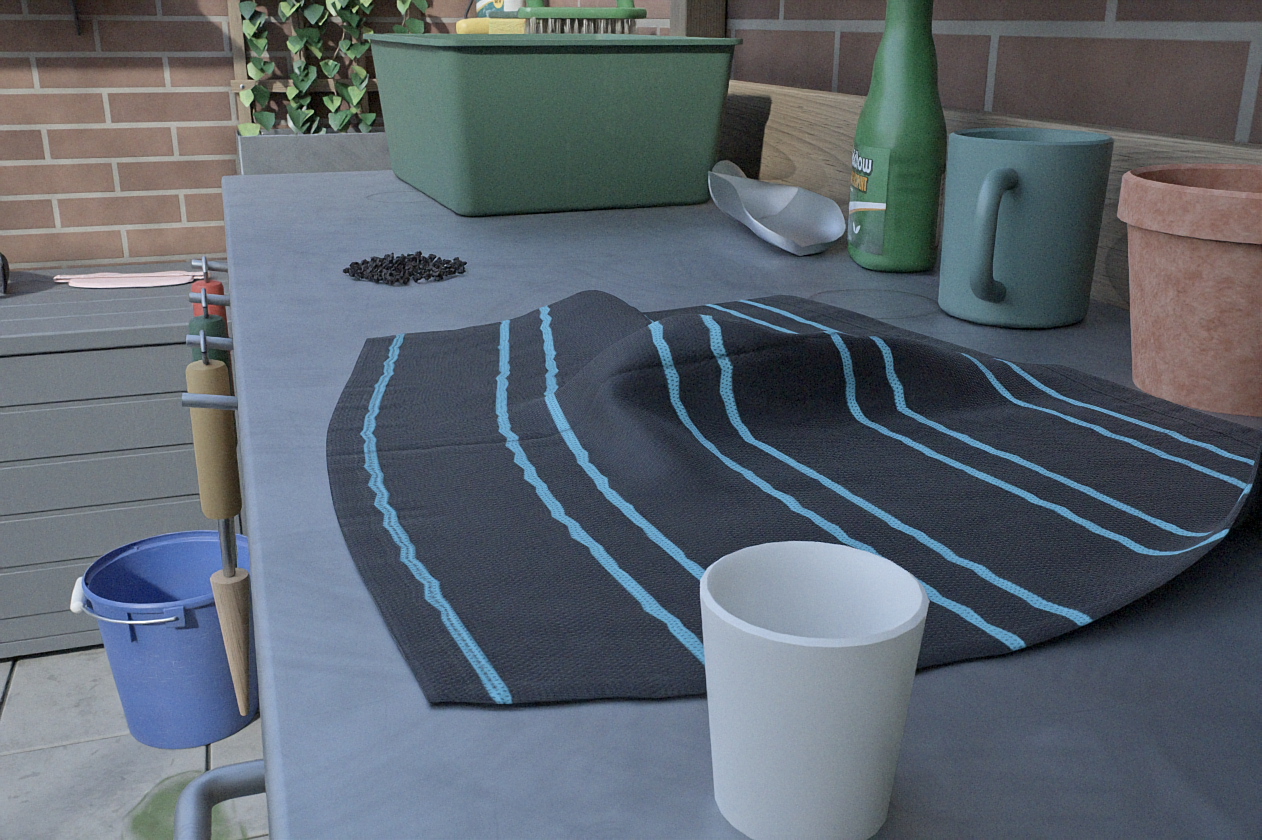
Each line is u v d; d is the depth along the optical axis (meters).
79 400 1.829
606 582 0.316
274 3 2.205
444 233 0.838
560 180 0.915
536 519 0.355
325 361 0.525
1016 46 0.769
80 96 2.150
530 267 0.725
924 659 0.280
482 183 0.893
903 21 0.690
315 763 0.243
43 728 1.760
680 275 0.705
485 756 0.245
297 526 0.355
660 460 0.388
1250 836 0.223
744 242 0.810
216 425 0.768
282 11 2.180
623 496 0.373
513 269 0.719
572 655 0.280
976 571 0.323
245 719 1.761
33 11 2.086
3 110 2.118
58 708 1.811
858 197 0.719
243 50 2.202
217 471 0.777
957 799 0.232
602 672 0.273
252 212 0.923
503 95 0.873
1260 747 0.250
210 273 2.185
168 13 2.154
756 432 0.428
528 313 0.584
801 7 1.043
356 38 2.258
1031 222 0.564
